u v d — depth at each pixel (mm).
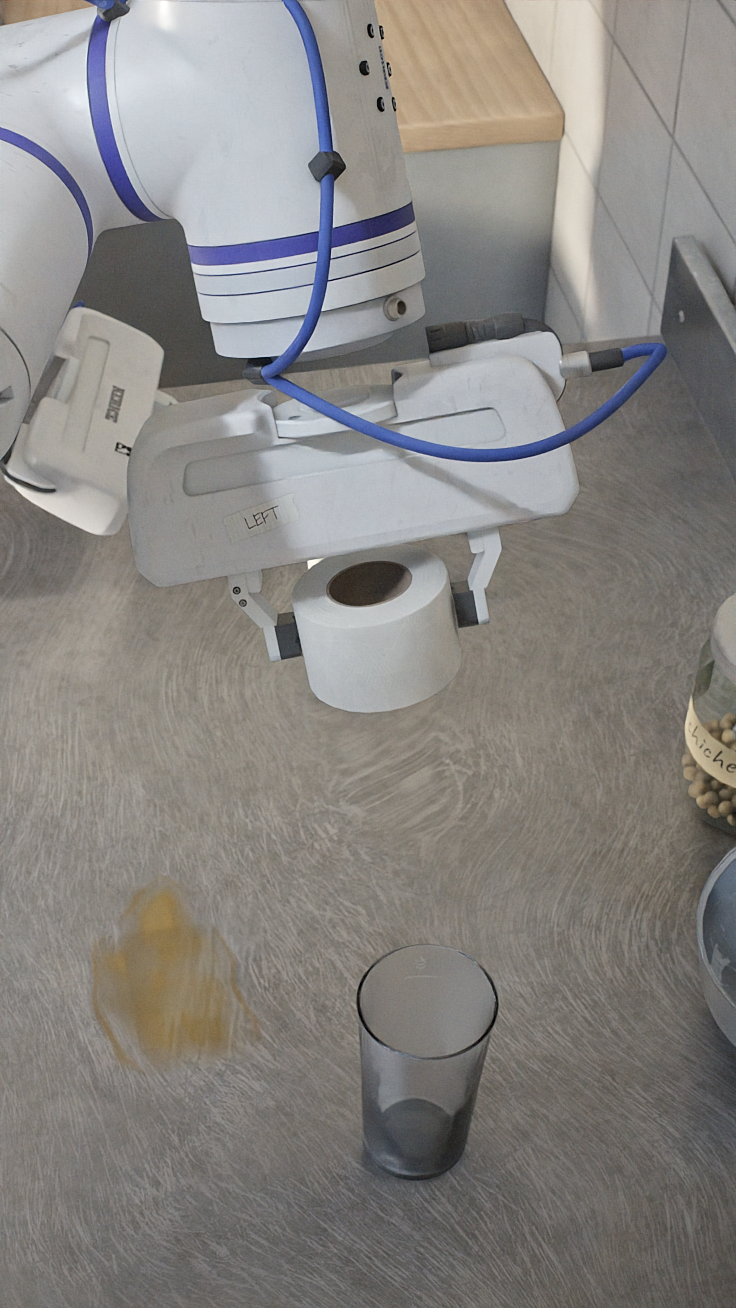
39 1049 1179
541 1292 1075
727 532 1485
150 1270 1082
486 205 1965
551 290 2034
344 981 1216
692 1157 1133
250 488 971
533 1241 1096
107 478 1361
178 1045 1182
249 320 925
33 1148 1133
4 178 869
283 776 1323
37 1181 1118
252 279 917
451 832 1294
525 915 1250
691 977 1219
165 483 968
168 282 1957
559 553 1467
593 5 1782
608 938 1238
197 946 1231
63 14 943
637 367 1612
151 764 1329
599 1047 1184
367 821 1299
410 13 2027
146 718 1356
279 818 1300
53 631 1408
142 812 1301
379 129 916
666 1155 1134
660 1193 1117
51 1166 1125
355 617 973
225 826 1295
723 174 1539
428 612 974
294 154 897
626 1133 1144
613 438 1553
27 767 1325
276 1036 1188
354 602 1019
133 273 1942
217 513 974
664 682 1383
